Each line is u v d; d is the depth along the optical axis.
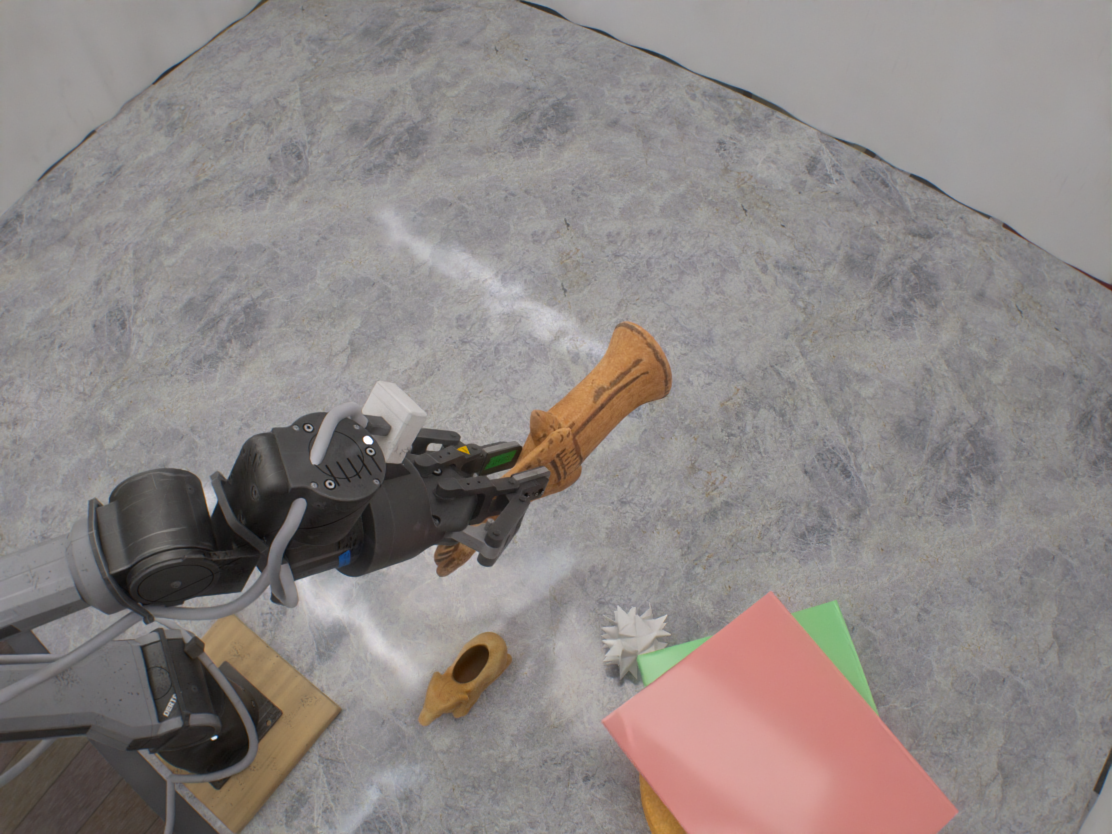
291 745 0.727
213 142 1.119
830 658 0.653
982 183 0.985
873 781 0.597
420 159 1.081
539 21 1.217
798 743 0.614
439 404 0.906
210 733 0.624
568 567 0.817
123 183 1.091
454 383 0.917
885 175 1.051
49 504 0.861
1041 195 0.937
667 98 1.125
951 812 0.582
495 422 0.894
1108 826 0.625
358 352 0.940
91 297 0.996
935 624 0.776
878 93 0.996
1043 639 0.762
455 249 1.006
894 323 0.940
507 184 1.054
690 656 0.650
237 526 0.427
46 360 0.953
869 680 0.754
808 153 1.070
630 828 0.701
